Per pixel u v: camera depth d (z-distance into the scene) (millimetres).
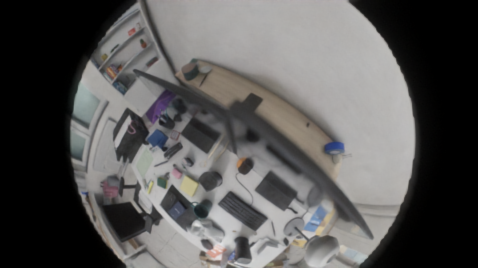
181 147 543
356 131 335
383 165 195
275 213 458
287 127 550
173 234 834
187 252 736
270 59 422
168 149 544
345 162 552
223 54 561
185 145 558
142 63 698
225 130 163
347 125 371
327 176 65
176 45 668
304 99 494
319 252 126
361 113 254
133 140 446
